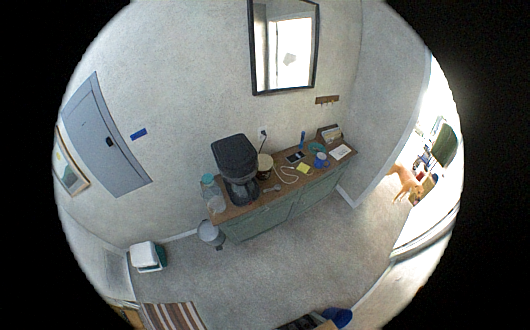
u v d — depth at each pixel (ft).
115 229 2.612
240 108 2.437
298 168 3.167
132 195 2.379
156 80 1.427
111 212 2.230
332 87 2.997
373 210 4.767
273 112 2.818
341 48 2.213
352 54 2.422
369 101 3.024
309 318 2.303
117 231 2.706
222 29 1.341
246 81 2.124
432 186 2.915
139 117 1.615
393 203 4.675
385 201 4.934
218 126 2.481
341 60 2.475
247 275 3.656
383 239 3.736
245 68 1.951
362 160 4.066
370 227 4.272
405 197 4.784
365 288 2.571
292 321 2.280
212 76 1.822
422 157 5.489
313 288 3.130
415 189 3.193
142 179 2.300
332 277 3.279
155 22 0.790
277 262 3.943
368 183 4.031
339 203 5.274
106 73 0.821
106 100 1.076
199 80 1.772
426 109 11.128
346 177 5.053
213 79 1.864
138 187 2.348
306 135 3.823
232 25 1.344
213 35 1.362
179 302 2.648
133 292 2.247
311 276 3.454
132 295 2.049
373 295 1.976
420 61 0.829
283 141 3.557
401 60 1.397
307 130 3.697
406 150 7.429
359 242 3.963
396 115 2.347
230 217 2.474
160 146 2.137
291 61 2.076
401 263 2.189
